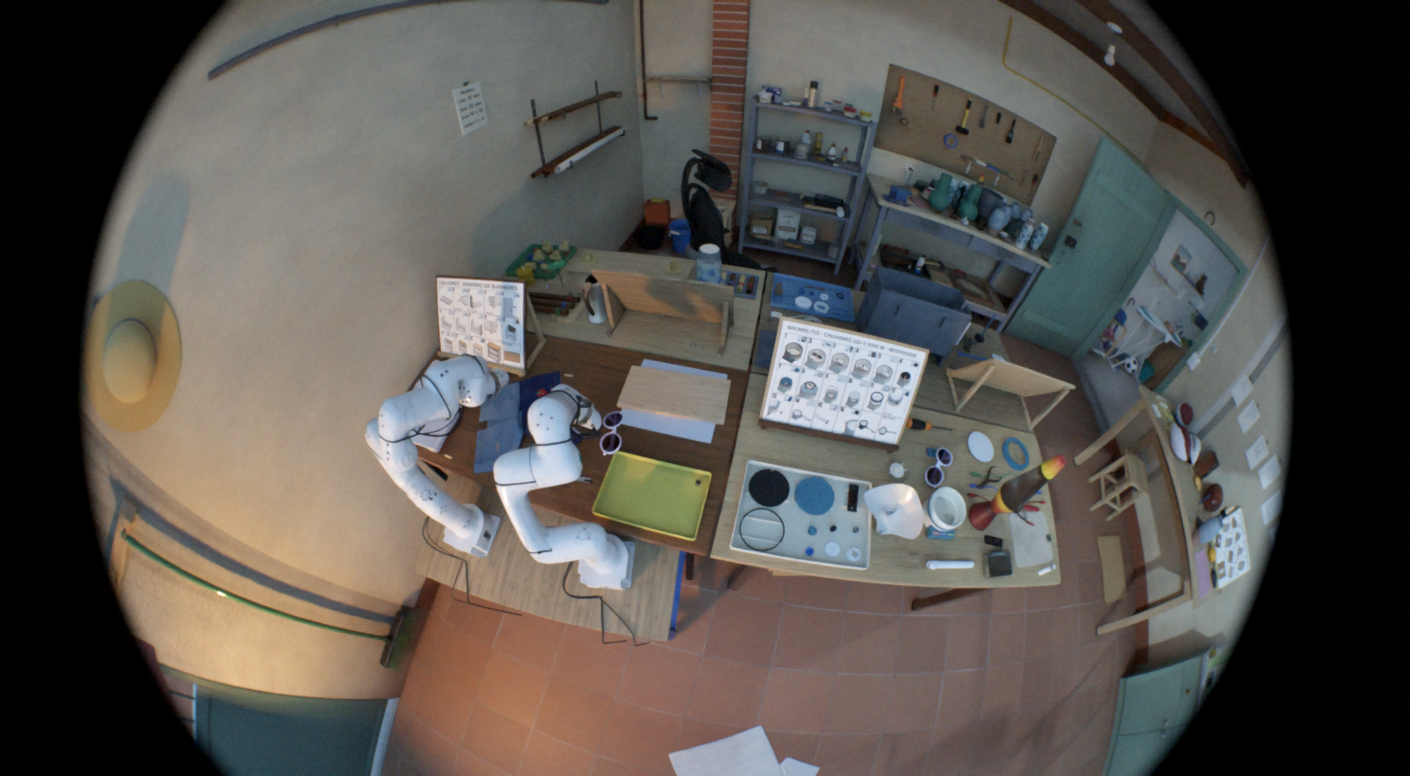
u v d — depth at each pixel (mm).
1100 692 648
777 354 985
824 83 1955
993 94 1465
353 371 893
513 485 608
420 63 687
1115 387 2176
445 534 867
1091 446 1558
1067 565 1288
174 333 235
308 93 382
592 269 1074
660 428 1060
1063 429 1909
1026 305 2257
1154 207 940
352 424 912
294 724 376
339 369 833
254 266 454
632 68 2104
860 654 1241
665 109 2425
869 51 1635
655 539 864
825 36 1650
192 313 286
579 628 1350
